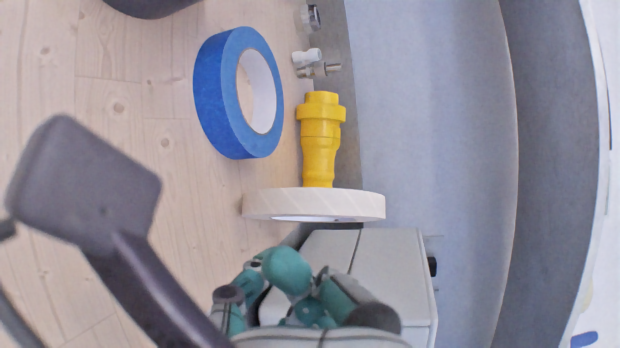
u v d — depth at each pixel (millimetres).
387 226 549
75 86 100
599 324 391
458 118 478
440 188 506
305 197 187
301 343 55
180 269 168
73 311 89
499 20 417
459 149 485
